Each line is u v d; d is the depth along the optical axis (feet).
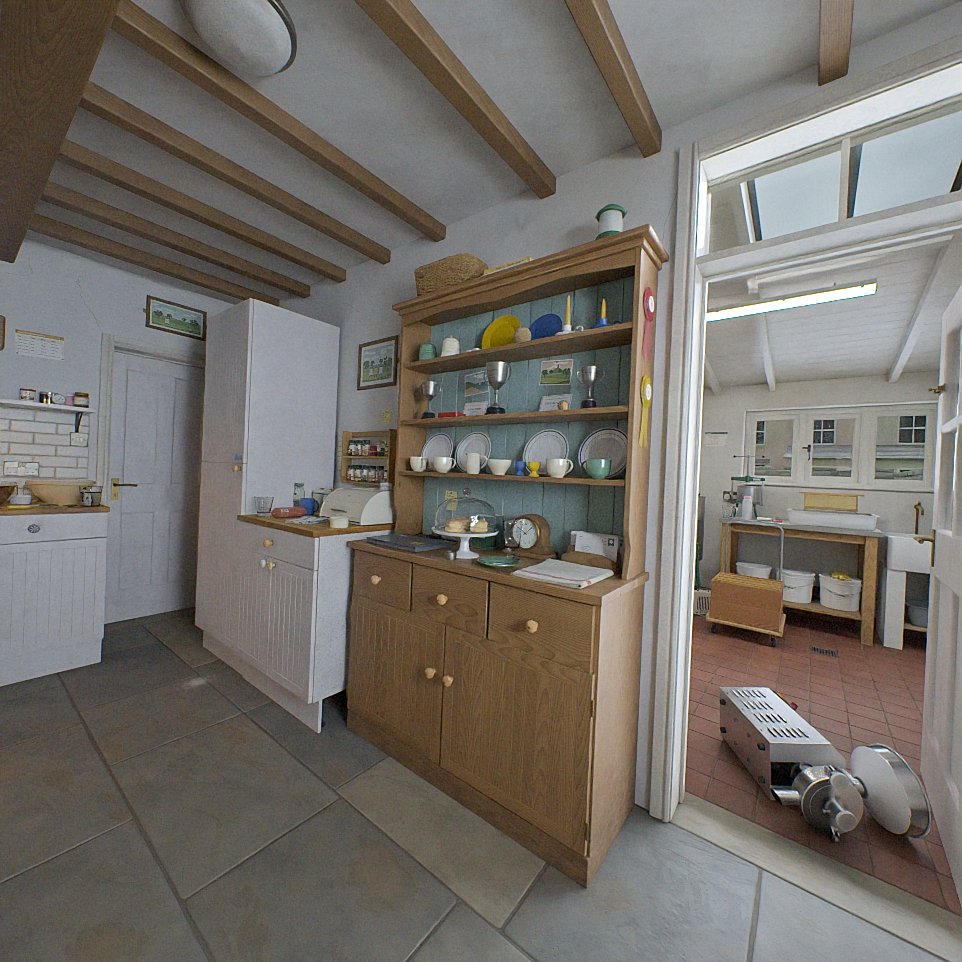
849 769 5.927
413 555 5.472
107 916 3.602
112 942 3.410
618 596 4.257
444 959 3.396
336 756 5.737
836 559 12.550
